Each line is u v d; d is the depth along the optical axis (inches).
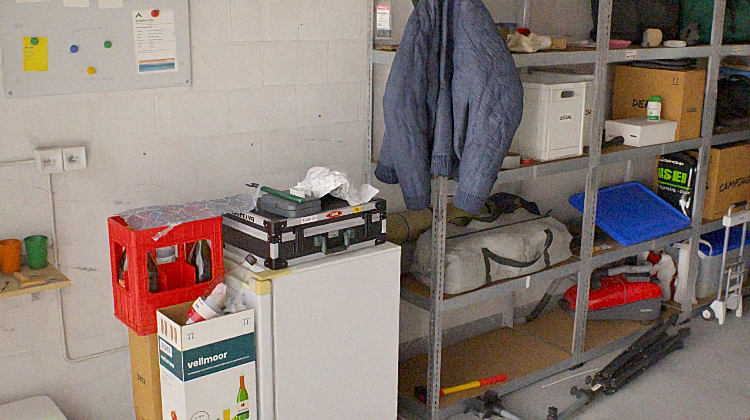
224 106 116.00
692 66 158.27
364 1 126.88
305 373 104.36
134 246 93.80
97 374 112.50
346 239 105.24
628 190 169.67
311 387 105.45
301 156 125.73
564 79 140.89
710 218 171.48
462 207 113.43
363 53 128.81
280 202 101.06
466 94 111.27
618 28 151.44
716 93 172.66
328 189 104.26
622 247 151.85
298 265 101.62
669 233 161.20
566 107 134.97
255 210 103.94
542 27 152.53
